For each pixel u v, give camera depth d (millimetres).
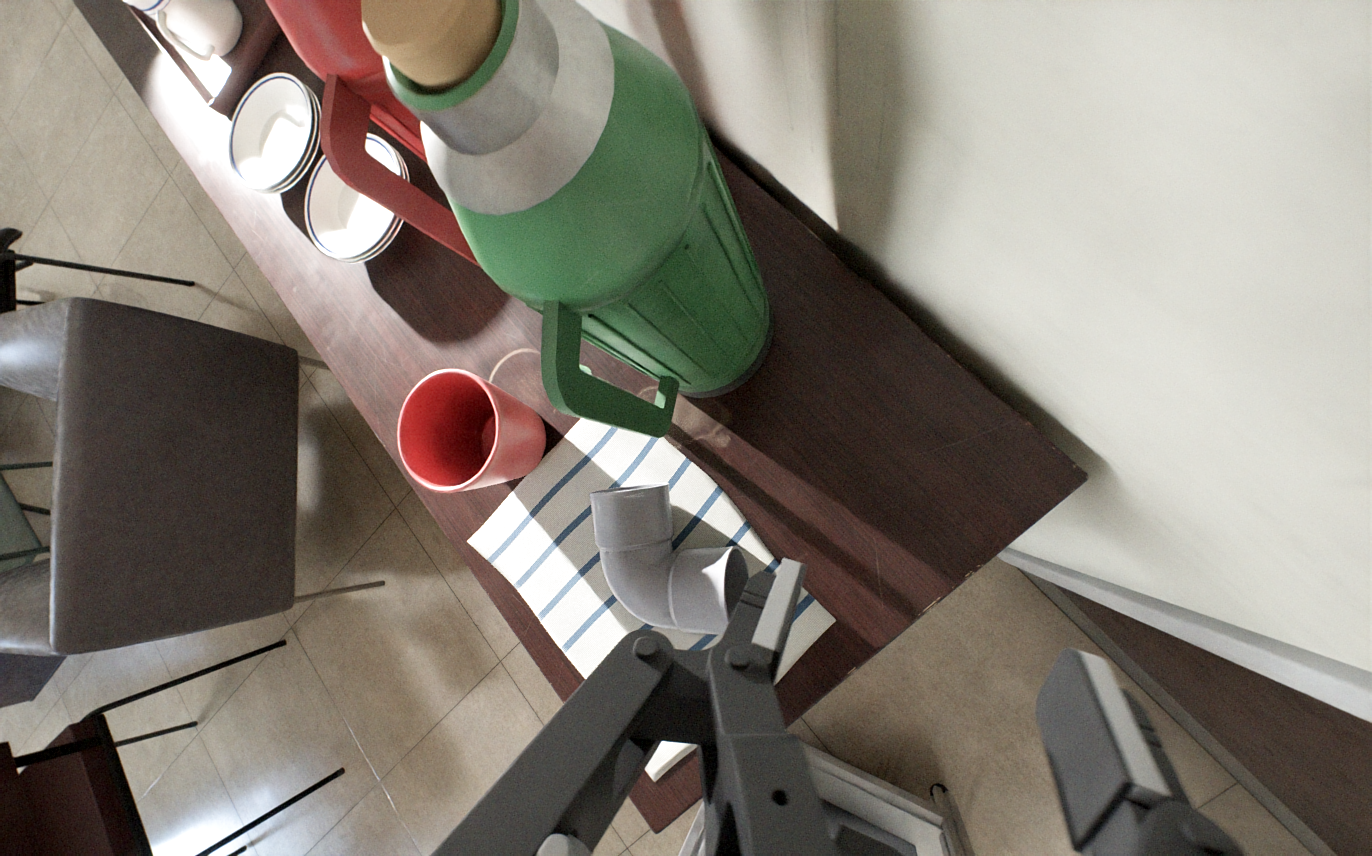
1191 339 225
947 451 410
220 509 1200
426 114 167
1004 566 1132
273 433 1322
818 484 438
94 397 1012
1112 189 198
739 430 461
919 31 213
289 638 1756
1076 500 497
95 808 1265
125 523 1044
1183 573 428
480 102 163
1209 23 136
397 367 583
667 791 463
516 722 1476
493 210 196
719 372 402
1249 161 153
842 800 1067
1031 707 1103
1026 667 1110
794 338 451
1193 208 178
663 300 260
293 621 1755
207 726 1852
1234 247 177
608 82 183
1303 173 145
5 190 2456
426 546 1604
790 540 442
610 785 91
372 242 567
